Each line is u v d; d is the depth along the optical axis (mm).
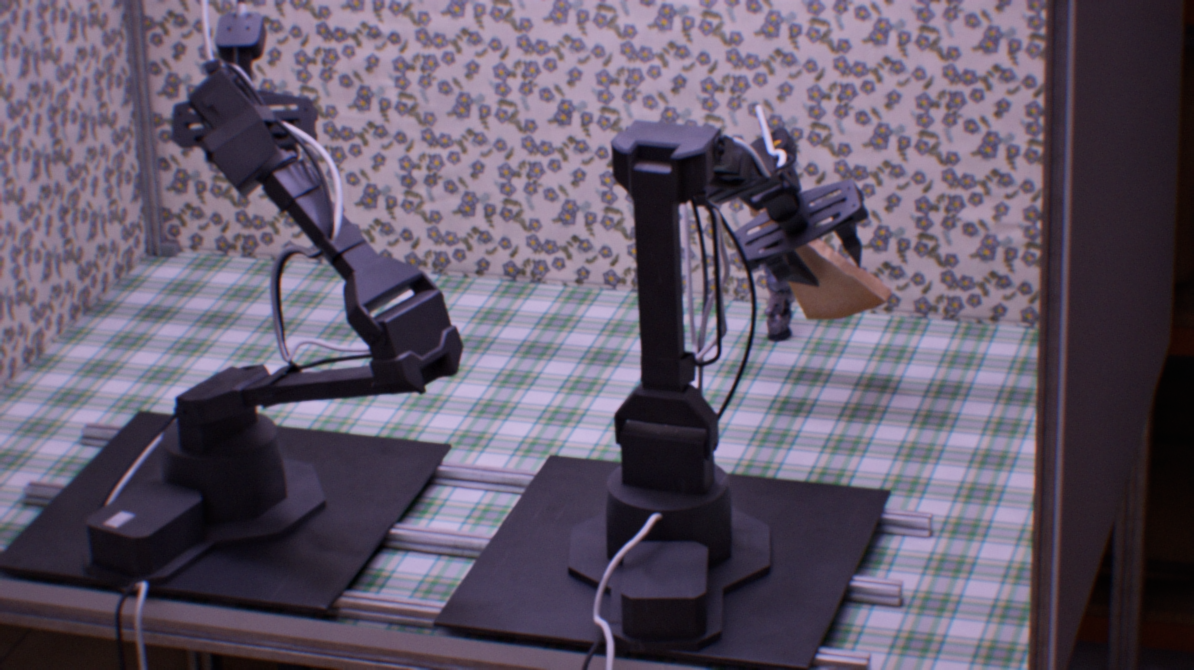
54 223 3744
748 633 3018
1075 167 2711
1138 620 3776
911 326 3726
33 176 3677
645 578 3015
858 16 3610
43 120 3688
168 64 3909
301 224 3060
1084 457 2959
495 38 3760
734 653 2984
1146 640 3894
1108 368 3080
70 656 4905
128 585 3132
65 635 4967
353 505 3295
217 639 3192
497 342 3726
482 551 3191
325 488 3333
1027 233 3660
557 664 3061
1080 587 3029
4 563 3200
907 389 3567
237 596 3121
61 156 3744
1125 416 3267
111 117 3869
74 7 3738
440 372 3078
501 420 3531
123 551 3143
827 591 3089
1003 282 3695
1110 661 3811
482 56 3775
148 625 3216
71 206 3784
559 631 3036
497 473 3365
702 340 3103
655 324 3050
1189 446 4024
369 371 3106
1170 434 4057
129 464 3304
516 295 3852
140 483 3238
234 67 3118
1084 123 2744
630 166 2979
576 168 3801
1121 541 3738
